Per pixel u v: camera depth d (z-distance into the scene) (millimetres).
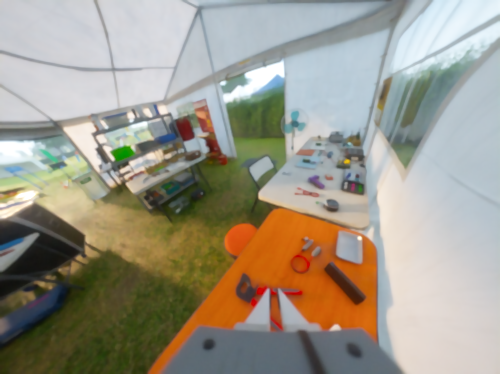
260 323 82
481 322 184
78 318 967
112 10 1500
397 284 356
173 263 1378
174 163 2126
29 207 1252
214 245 1515
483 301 185
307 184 1039
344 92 1609
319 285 469
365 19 1123
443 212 277
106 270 1360
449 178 281
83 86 2146
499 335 172
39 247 1203
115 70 2183
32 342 906
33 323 970
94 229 2079
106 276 1293
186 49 2613
